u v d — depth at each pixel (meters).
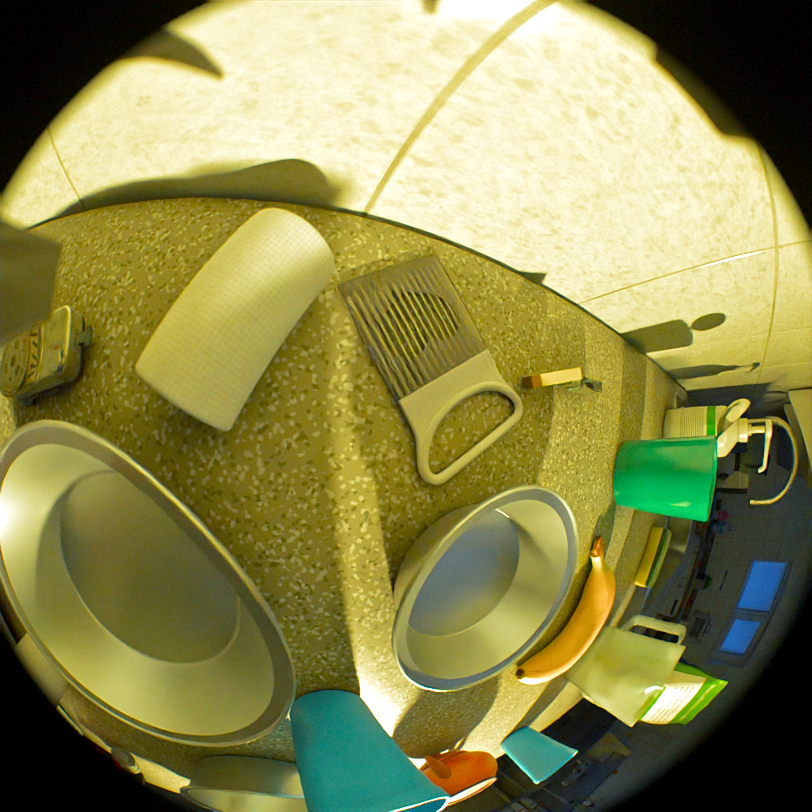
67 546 0.063
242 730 0.054
